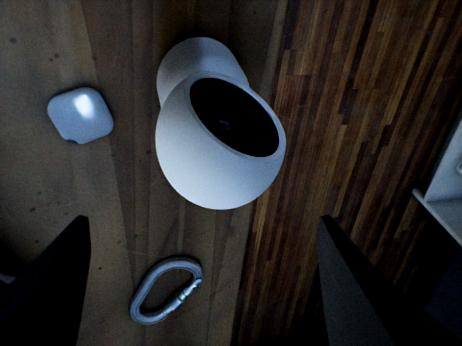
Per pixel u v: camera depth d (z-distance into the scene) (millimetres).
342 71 1454
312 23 1324
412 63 1514
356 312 95
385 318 83
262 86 302
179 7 256
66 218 323
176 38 266
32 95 264
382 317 84
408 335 79
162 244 365
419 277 2333
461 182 1819
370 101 1561
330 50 1395
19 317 82
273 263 1952
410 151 1765
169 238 363
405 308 86
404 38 1447
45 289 92
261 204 1716
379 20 1383
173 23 261
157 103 288
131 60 267
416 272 2298
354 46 1411
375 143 1688
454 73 1590
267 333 2267
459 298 2127
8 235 318
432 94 1620
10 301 85
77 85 267
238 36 276
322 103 1508
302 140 1581
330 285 111
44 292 91
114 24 252
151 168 317
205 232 371
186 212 352
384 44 1439
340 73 1456
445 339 79
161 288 397
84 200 318
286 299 2140
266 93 306
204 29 268
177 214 350
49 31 246
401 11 1386
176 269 388
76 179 306
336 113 1551
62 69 260
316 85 1458
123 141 298
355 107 1558
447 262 2169
